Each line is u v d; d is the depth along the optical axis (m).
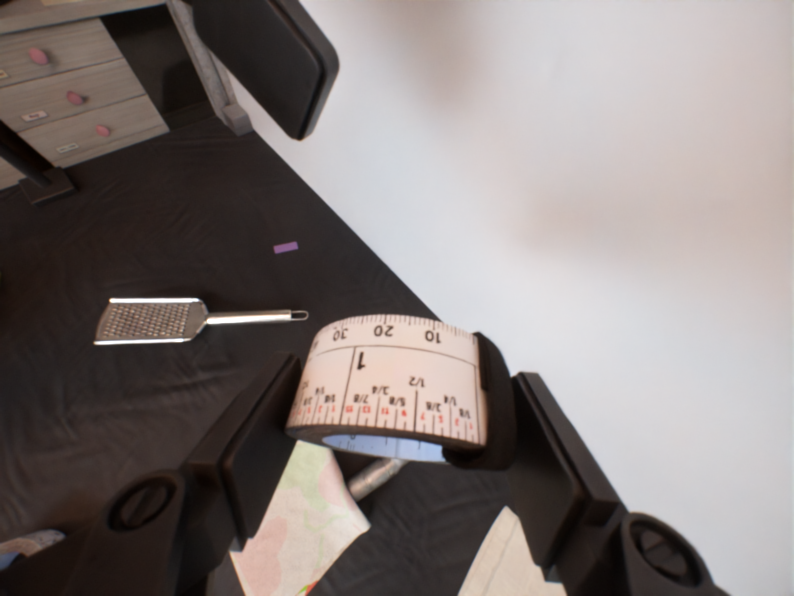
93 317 0.391
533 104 0.179
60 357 0.366
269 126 0.514
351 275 0.472
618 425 0.296
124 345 0.382
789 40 0.105
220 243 0.464
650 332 0.211
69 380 0.357
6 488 0.307
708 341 0.185
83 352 0.372
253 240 0.475
